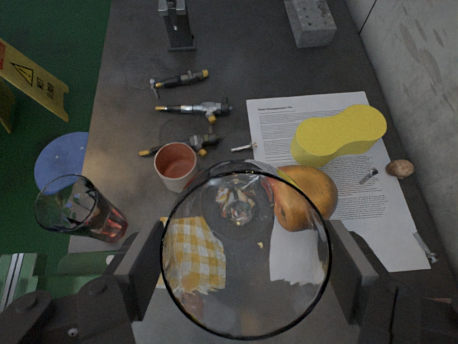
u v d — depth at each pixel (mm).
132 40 740
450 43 475
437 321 72
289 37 735
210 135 575
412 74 571
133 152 592
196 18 773
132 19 776
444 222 512
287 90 658
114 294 79
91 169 576
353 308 88
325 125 542
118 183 562
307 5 710
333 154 530
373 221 519
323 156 519
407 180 554
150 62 704
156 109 628
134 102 650
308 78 673
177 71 690
